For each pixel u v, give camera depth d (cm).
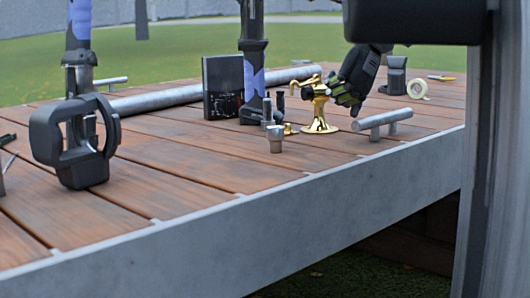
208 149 101.9
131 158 96.0
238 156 96.4
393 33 59.7
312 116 129.0
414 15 58.0
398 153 98.1
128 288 62.4
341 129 114.5
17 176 86.1
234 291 74.7
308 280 166.4
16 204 72.4
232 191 77.6
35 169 90.2
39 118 72.9
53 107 73.3
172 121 128.0
